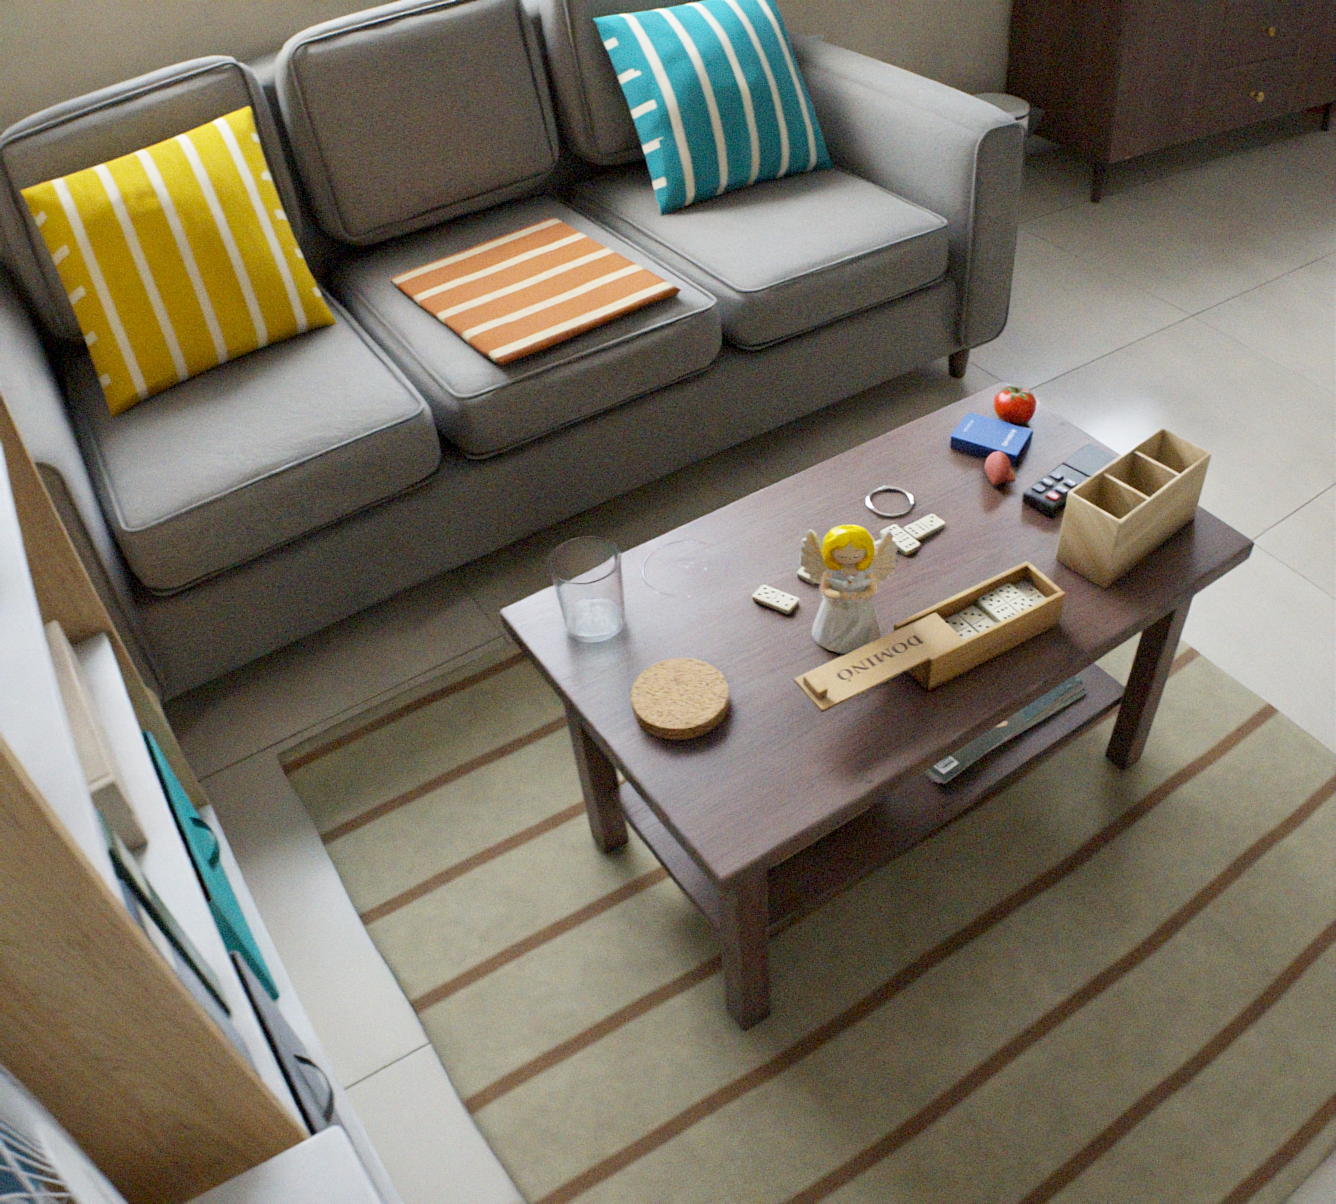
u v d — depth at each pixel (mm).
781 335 1977
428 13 1876
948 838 1574
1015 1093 1294
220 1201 642
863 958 1442
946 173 2077
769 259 1957
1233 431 2273
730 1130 1278
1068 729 1540
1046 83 3007
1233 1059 1301
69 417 1763
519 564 2034
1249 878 1494
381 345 1876
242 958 1122
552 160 2124
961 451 1505
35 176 1606
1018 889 1507
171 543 1508
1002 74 3119
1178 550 1348
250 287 1700
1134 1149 1229
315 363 1748
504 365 1738
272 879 1556
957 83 3044
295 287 1758
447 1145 1271
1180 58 2885
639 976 1434
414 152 1944
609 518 2120
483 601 1966
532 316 1803
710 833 1077
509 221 2109
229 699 1813
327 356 1763
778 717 1180
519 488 1866
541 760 1701
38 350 1648
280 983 1326
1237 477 2159
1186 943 1428
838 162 2318
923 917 1483
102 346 1626
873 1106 1293
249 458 1575
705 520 1416
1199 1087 1279
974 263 2161
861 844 1418
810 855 1409
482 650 1881
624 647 1261
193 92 1698
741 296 1913
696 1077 1330
